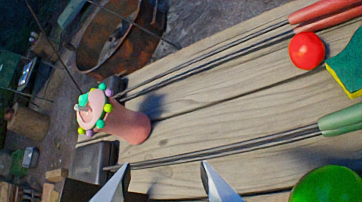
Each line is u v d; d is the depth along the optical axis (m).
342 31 0.335
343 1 0.297
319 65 0.342
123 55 1.807
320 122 0.263
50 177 2.071
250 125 0.377
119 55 1.793
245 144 0.321
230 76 0.441
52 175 2.063
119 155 0.540
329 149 0.287
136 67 1.921
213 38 0.509
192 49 0.535
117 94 0.575
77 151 0.578
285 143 0.318
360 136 0.265
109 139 0.588
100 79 2.001
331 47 0.339
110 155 0.526
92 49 2.414
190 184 0.399
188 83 0.500
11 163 2.825
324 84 0.326
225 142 0.392
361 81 0.268
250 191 0.334
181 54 0.551
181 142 0.448
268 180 0.323
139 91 0.591
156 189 0.437
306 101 0.335
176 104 0.496
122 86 0.622
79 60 2.220
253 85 0.404
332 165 0.220
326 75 0.329
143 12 1.836
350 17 0.319
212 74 0.470
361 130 0.267
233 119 0.401
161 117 0.510
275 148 0.337
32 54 2.959
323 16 0.340
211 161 0.393
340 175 0.198
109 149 0.528
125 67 1.883
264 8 1.432
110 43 2.450
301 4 0.404
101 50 2.499
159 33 1.955
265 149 0.346
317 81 0.335
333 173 0.203
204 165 0.190
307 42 0.315
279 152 0.330
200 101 0.461
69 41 2.312
